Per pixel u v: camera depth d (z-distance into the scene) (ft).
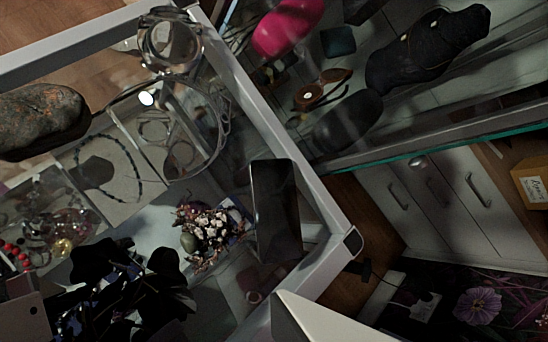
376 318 4.681
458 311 3.927
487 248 4.001
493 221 3.661
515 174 3.244
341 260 1.604
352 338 0.207
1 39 3.682
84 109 1.095
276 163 1.518
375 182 4.778
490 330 3.486
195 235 1.255
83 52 1.361
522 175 3.192
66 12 4.014
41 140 1.027
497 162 3.226
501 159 3.256
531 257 3.602
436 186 3.946
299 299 0.258
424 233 4.721
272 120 1.580
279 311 0.251
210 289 1.317
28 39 3.793
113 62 4.141
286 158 1.545
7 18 3.742
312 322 0.226
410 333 4.122
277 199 1.488
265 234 1.434
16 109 1.012
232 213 2.221
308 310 0.242
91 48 1.373
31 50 1.208
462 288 4.159
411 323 4.238
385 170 4.440
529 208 3.268
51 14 3.940
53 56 1.252
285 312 0.244
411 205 4.522
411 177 4.159
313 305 0.249
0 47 3.665
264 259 1.412
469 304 3.906
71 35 1.274
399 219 4.944
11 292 0.884
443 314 4.031
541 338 3.103
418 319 4.179
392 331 4.335
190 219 1.280
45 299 0.957
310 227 2.033
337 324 0.223
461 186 3.667
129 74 4.197
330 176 5.213
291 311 0.243
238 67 1.554
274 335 0.268
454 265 4.560
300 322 0.227
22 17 3.807
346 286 4.982
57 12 3.972
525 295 3.545
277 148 1.639
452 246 4.456
